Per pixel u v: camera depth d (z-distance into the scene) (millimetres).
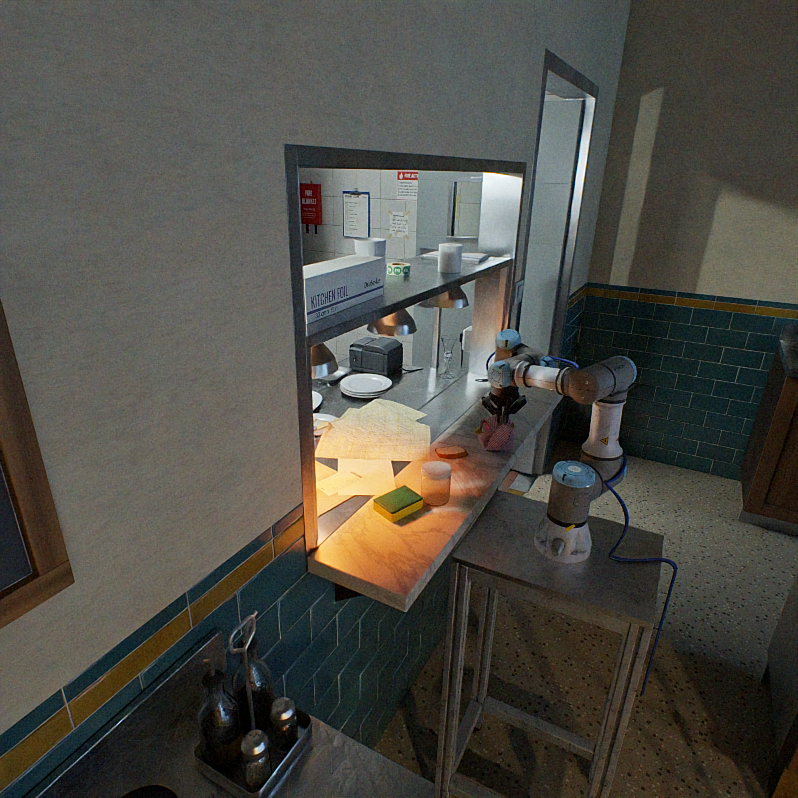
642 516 3015
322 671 1337
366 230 4026
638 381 3476
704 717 1902
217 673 757
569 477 1187
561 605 1165
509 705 1929
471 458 1571
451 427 1758
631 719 1889
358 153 1026
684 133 2936
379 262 1324
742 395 3221
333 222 4158
